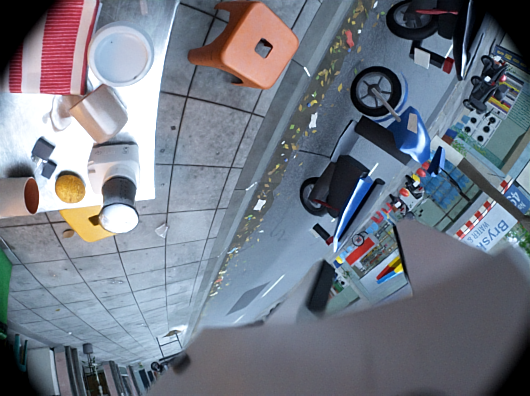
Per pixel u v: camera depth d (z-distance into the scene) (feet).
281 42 1.603
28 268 2.169
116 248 3.606
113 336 6.973
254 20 1.296
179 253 5.183
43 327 3.370
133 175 0.924
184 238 4.826
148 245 4.198
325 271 0.281
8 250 1.655
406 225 0.193
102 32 0.331
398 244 0.182
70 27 0.354
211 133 3.144
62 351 4.634
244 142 3.704
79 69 0.521
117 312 5.542
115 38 0.397
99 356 8.301
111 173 0.803
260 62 1.697
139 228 3.671
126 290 4.927
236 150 3.741
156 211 3.650
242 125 3.369
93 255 3.279
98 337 6.174
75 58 0.471
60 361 4.236
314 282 0.260
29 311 2.647
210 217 4.822
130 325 7.034
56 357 4.229
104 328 5.863
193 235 4.955
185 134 2.876
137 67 0.530
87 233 1.880
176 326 10.910
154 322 8.298
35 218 1.889
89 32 0.428
